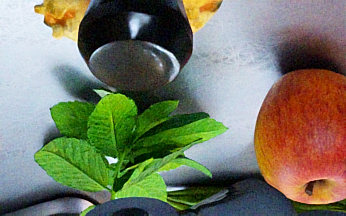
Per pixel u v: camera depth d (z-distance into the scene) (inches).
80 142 20.40
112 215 5.86
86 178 20.80
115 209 5.97
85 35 12.88
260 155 18.97
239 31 18.72
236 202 5.98
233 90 20.58
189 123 19.42
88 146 20.49
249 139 22.39
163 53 12.78
